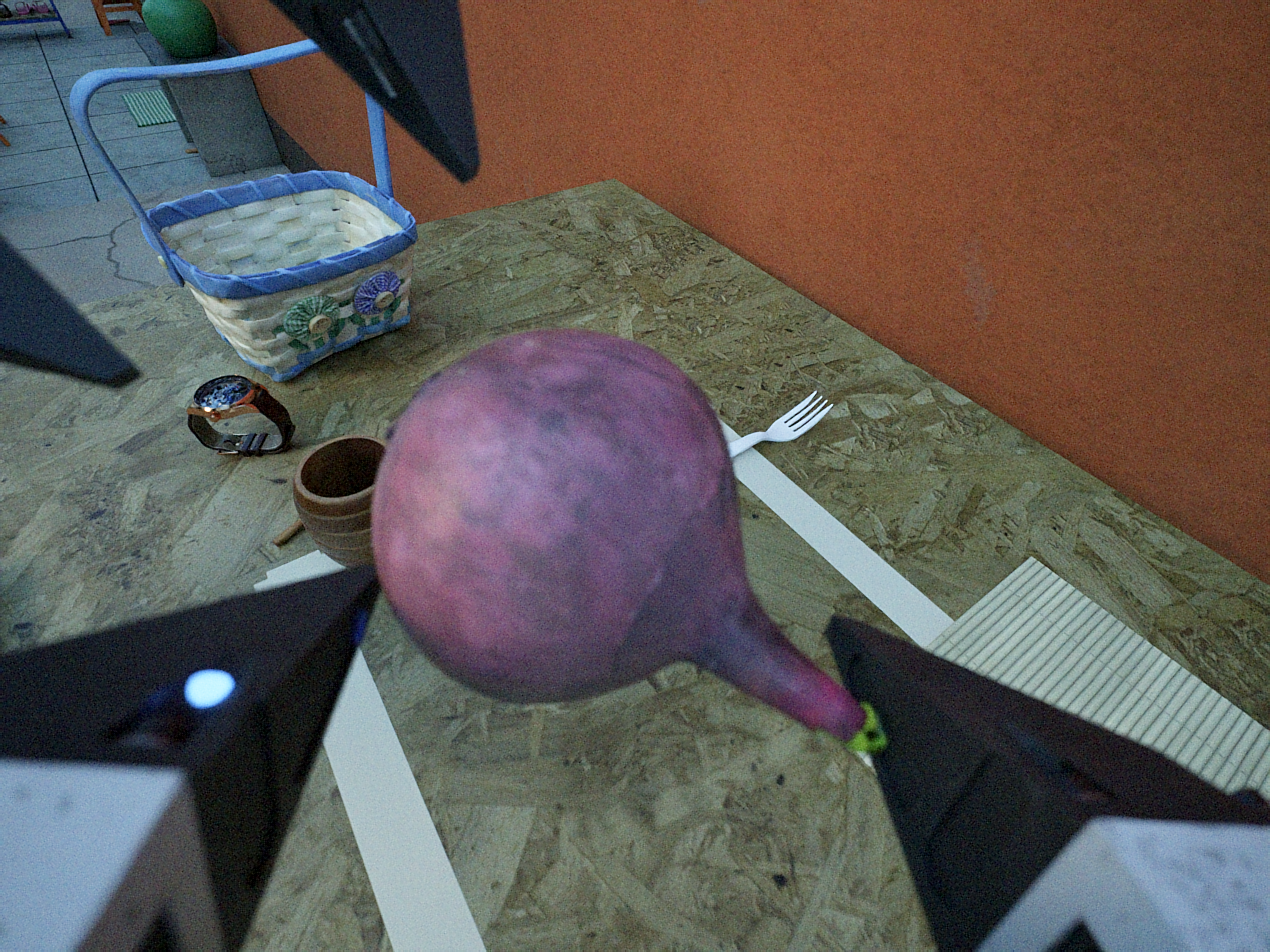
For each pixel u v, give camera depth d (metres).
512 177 1.204
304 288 0.476
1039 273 0.521
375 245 0.500
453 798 0.319
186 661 0.074
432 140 0.125
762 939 0.284
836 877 0.302
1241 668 0.390
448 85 0.121
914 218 0.588
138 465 0.469
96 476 0.460
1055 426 0.564
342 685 0.102
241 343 0.500
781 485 0.483
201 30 2.648
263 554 0.418
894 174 0.586
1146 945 0.062
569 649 0.093
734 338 0.621
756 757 0.340
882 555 0.440
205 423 0.472
